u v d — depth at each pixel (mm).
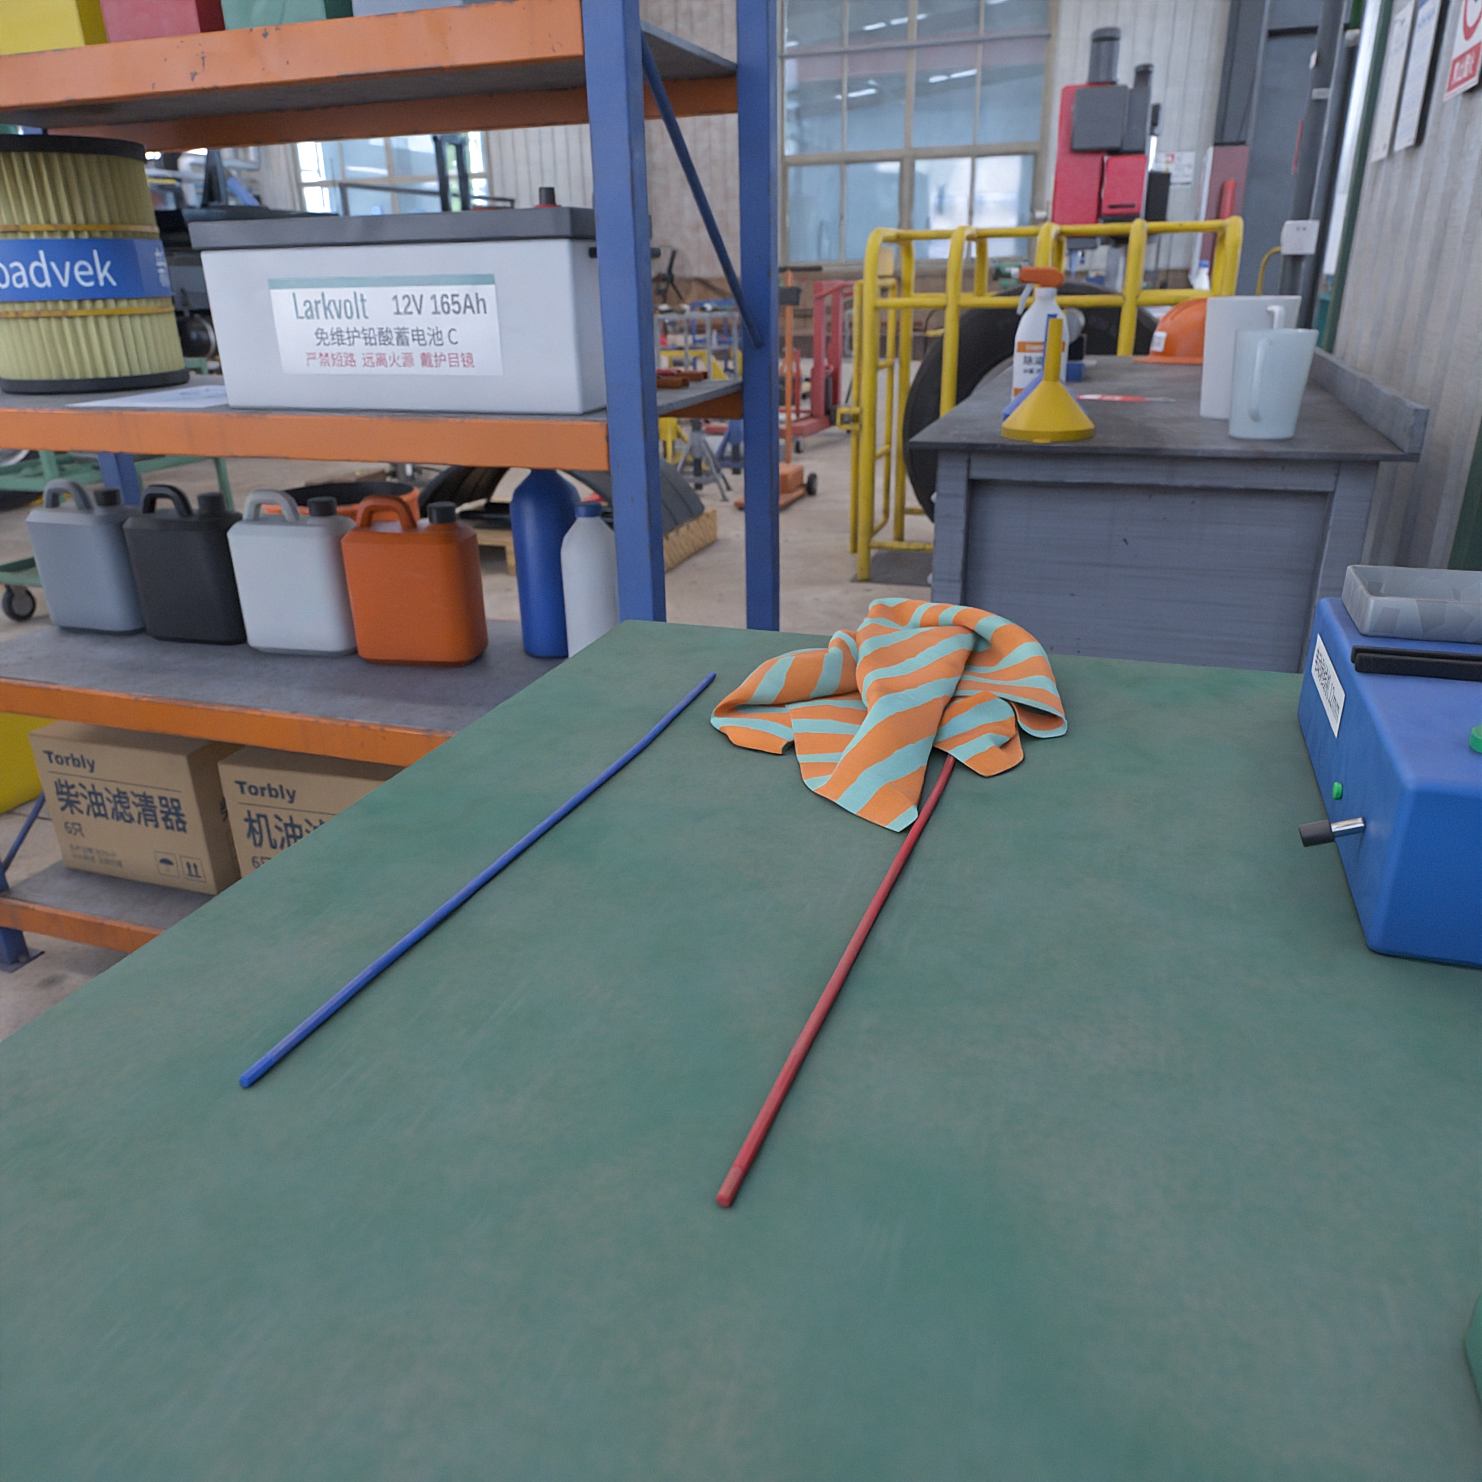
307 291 1334
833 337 7556
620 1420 266
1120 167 8781
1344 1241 310
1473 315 1746
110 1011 419
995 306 3775
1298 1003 409
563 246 1213
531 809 570
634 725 673
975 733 629
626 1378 276
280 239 1316
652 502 1265
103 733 1906
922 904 478
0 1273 309
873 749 579
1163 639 1820
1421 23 2283
